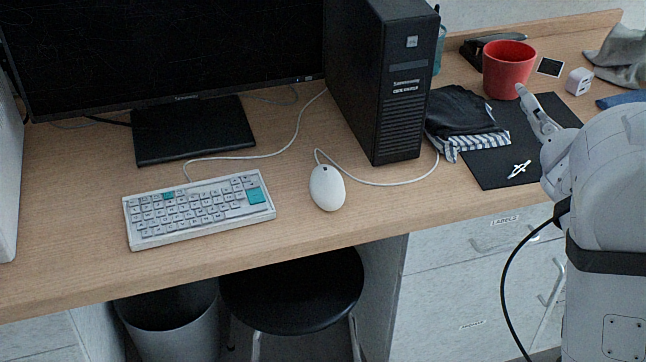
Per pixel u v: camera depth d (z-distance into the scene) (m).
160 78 1.094
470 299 1.311
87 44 1.013
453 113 1.222
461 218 1.074
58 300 0.904
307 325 1.219
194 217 0.997
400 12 0.959
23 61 0.999
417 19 0.943
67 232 0.992
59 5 0.958
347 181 1.097
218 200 1.024
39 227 0.998
